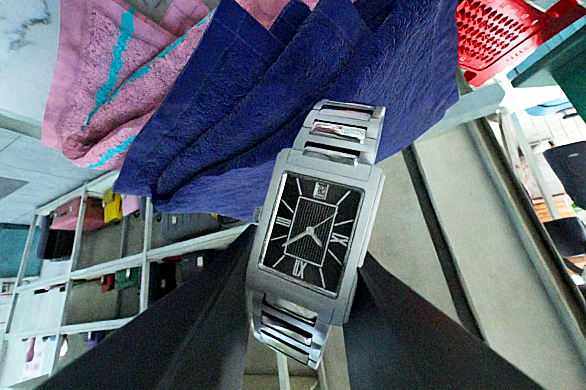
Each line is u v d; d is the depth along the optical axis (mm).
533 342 887
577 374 827
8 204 2531
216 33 97
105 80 139
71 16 109
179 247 1472
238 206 202
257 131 125
